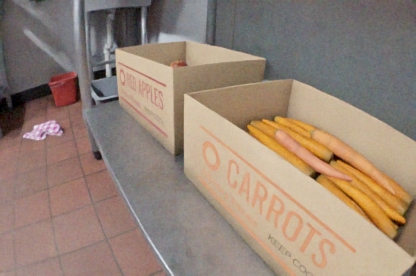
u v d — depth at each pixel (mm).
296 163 394
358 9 455
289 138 432
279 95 546
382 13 399
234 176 336
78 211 652
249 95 490
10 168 786
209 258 328
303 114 551
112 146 576
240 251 339
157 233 363
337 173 358
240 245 349
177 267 311
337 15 520
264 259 319
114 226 622
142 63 551
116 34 1701
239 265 317
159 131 578
